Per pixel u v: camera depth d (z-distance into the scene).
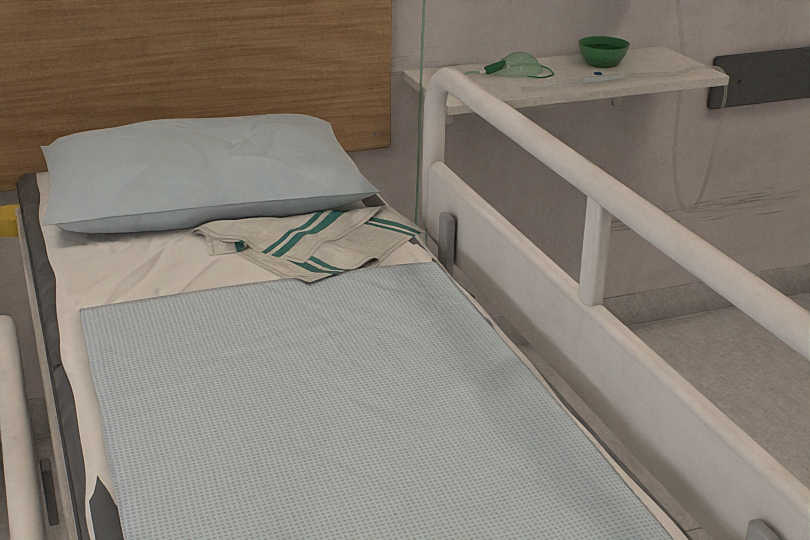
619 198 1.368
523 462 1.312
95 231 1.856
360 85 2.540
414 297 1.678
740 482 1.210
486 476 1.289
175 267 1.782
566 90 2.460
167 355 1.516
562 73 2.577
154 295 1.695
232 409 1.404
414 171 2.709
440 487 1.269
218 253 1.827
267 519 1.214
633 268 3.084
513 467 1.304
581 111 2.808
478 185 2.791
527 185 2.844
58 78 2.296
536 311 1.628
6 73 2.256
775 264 3.269
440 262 1.910
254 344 1.549
